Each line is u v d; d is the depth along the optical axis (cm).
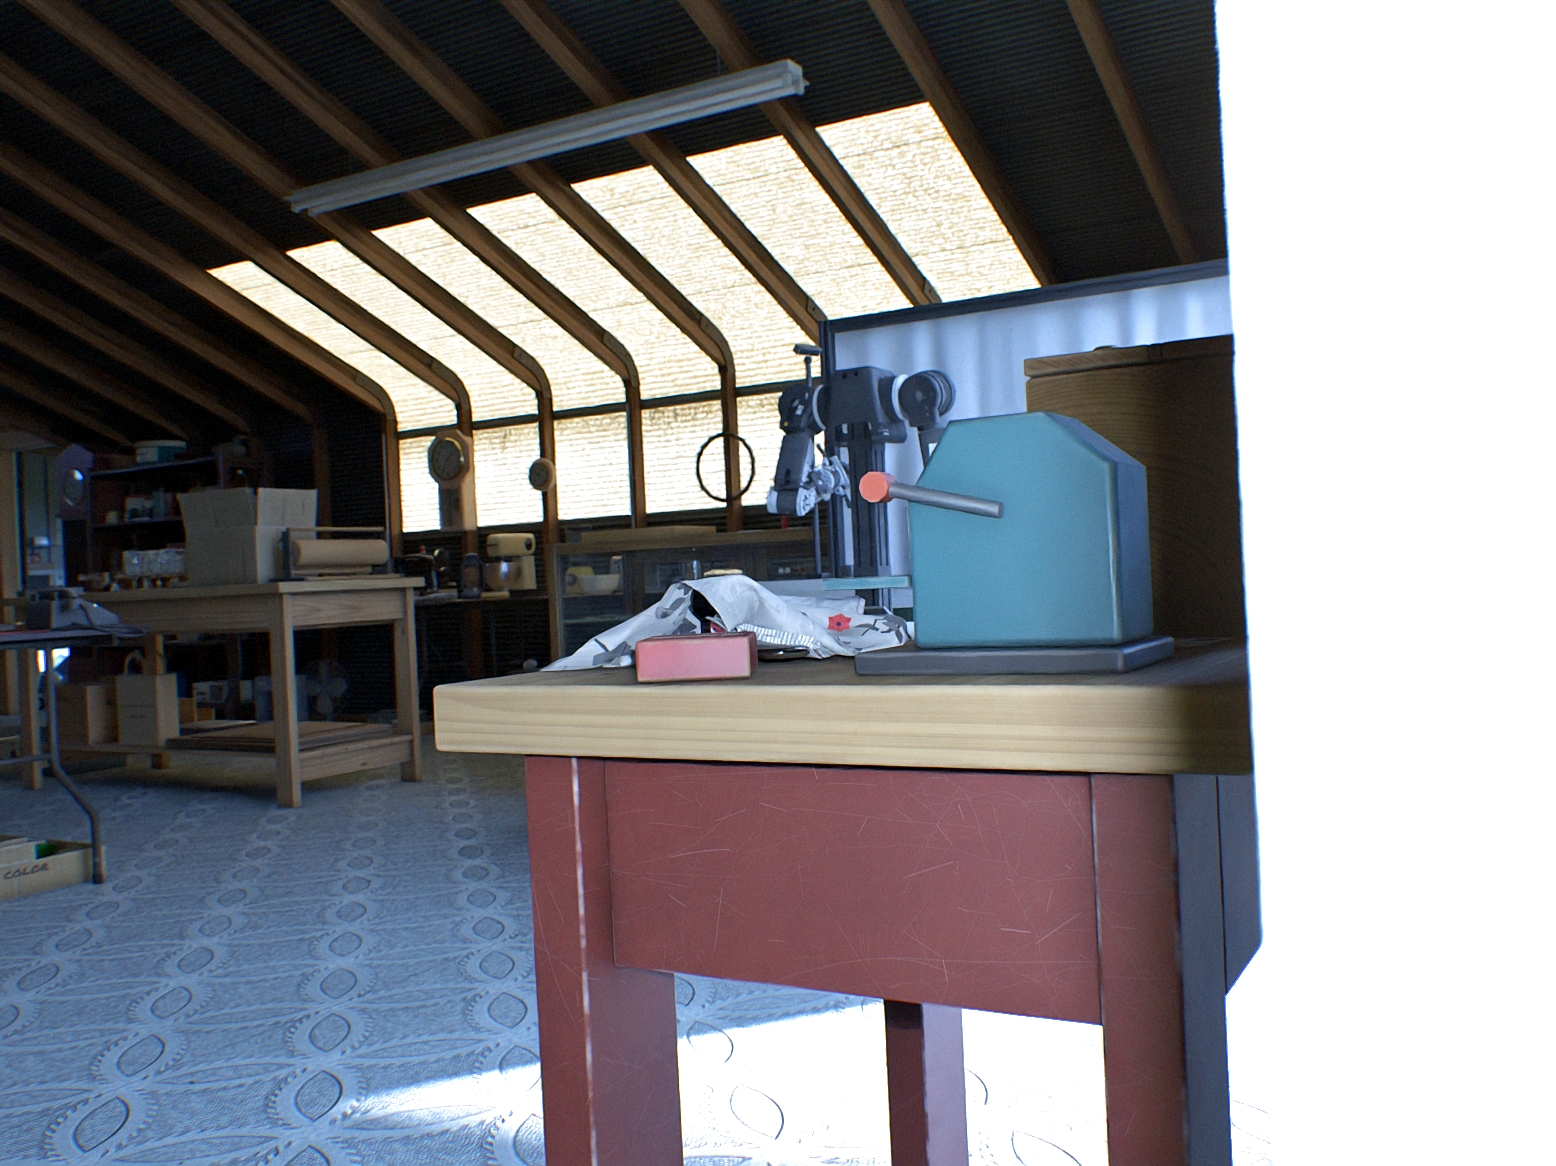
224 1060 235.0
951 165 543.8
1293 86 13.9
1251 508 14.2
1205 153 514.6
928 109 513.5
